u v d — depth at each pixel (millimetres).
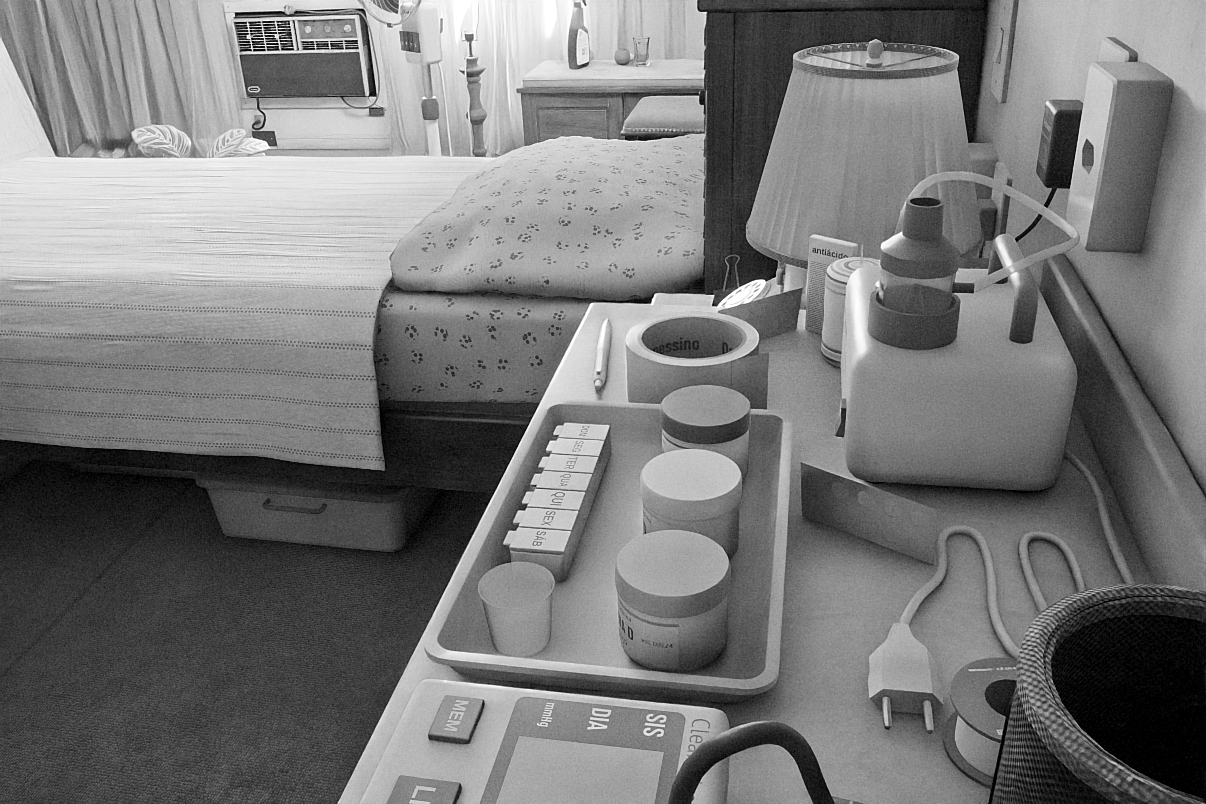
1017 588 584
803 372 835
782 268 1397
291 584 1968
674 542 544
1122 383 668
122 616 1900
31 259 1989
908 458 656
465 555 592
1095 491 639
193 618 1888
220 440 1861
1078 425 742
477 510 2167
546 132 4054
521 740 428
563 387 829
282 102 4918
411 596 1922
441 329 1734
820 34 1394
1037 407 624
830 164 987
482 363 1749
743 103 1455
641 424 742
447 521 2136
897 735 492
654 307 966
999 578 593
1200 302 587
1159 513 574
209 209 2221
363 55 4684
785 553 581
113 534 2140
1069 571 595
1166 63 660
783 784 469
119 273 1862
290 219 2147
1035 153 1039
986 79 1351
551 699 449
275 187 2371
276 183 2402
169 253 1985
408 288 1763
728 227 1542
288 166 2523
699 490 587
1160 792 283
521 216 1793
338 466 1821
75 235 2115
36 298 1842
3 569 2044
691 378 748
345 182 2392
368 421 1770
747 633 553
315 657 1783
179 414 1851
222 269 1872
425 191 2277
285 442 1829
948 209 996
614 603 582
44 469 2389
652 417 740
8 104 4389
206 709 1680
